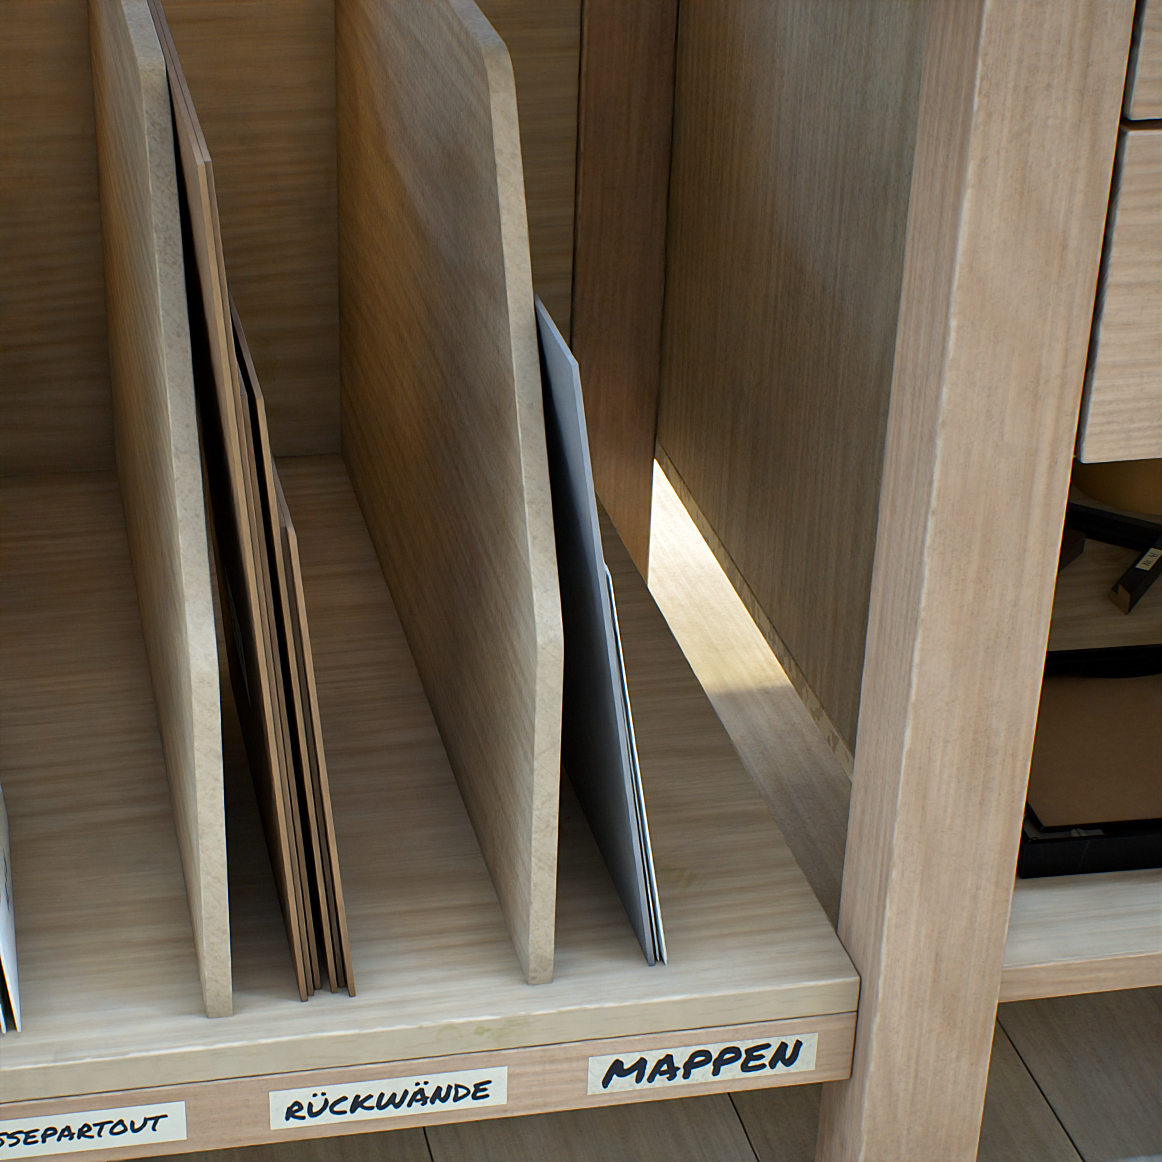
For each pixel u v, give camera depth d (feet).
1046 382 3.369
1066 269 3.294
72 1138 3.771
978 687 3.584
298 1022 3.786
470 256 3.842
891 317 4.095
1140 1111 4.425
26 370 5.333
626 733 3.713
